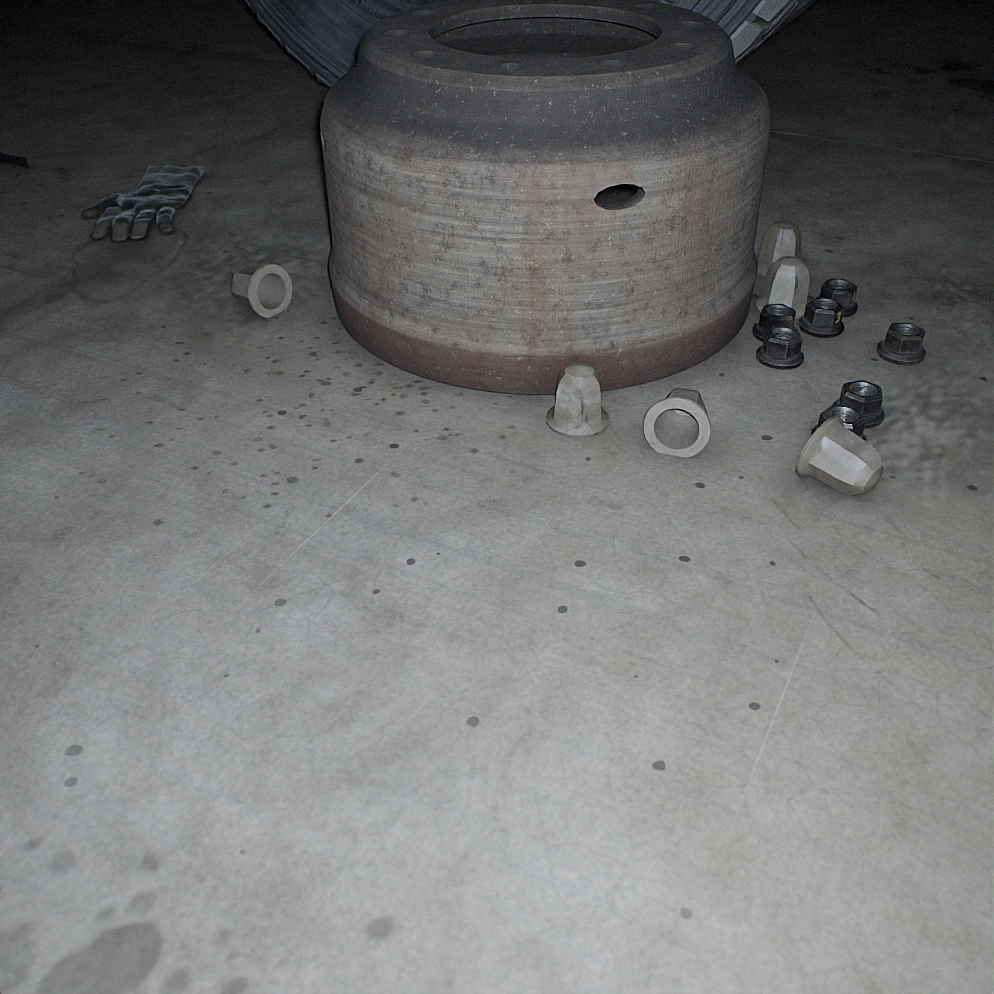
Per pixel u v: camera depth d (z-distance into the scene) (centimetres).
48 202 131.7
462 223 82.8
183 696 62.9
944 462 82.2
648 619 67.9
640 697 62.4
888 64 182.1
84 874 53.1
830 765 58.1
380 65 85.9
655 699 62.3
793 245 108.7
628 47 108.6
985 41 194.8
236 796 56.9
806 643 66.0
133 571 72.5
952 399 90.0
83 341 100.8
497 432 86.6
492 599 69.7
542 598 69.7
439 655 65.5
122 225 122.8
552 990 47.8
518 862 53.3
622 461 82.9
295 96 170.1
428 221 84.1
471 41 108.5
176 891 52.2
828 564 72.2
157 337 101.3
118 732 60.7
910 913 50.8
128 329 102.7
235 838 54.7
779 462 82.5
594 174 79.6
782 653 65.3
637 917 50.8
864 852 53.6
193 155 146.2
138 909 51.4
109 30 211.5
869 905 51.1
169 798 56.8
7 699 62.9
